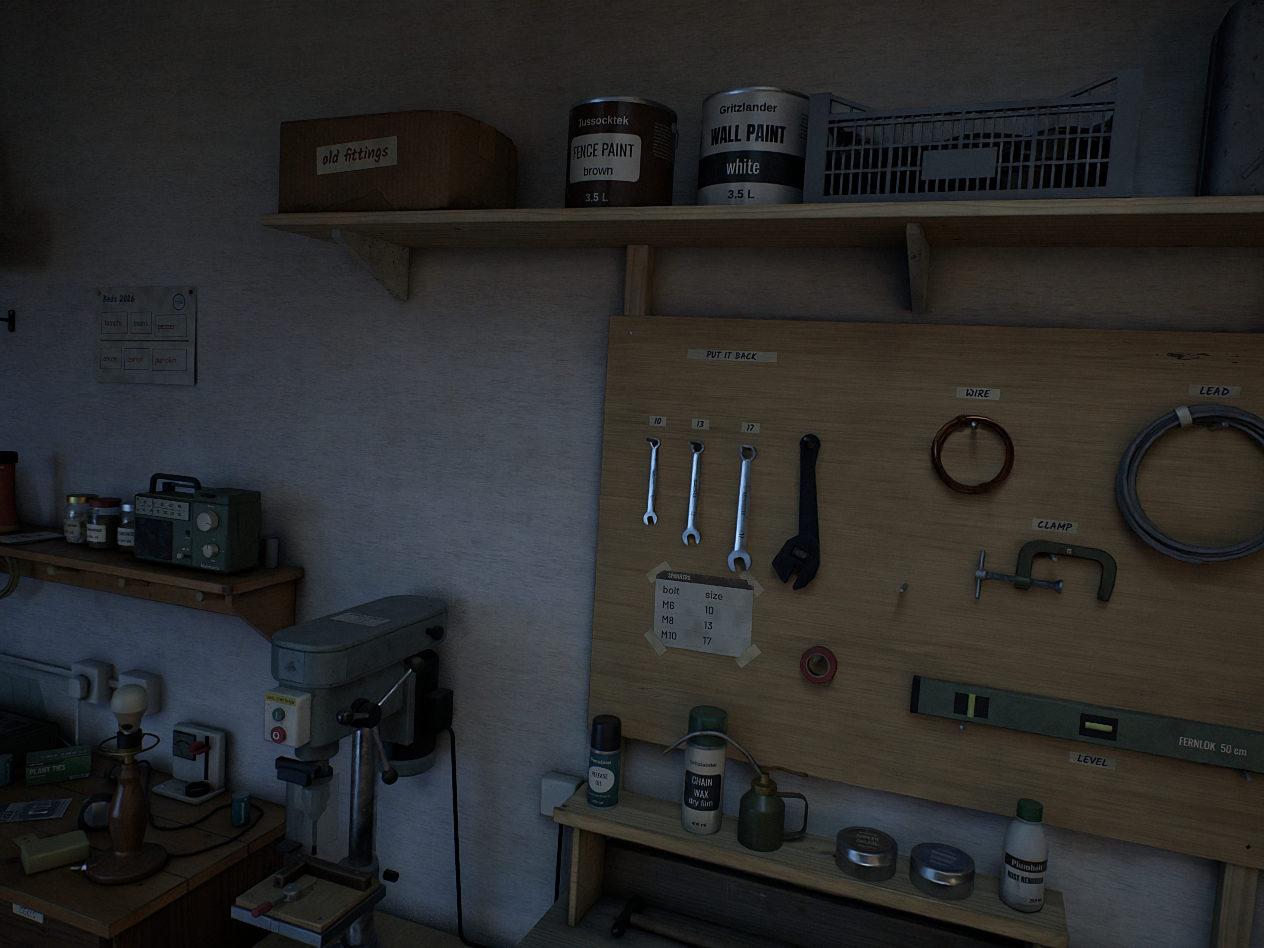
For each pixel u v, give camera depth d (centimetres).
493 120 165.6
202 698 200.1
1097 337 127.9
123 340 202.0
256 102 185.0
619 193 135.9
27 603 219.0
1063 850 137.6
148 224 197.6
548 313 163.8
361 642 144.6
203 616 198.5
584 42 158.2
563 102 160.3
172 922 162.9
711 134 131.2
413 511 176.9
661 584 153.8
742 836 142.9
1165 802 128.2
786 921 151.1
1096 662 130.4
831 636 144.1
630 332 153.3
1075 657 131.3
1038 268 134.2
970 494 133.7
